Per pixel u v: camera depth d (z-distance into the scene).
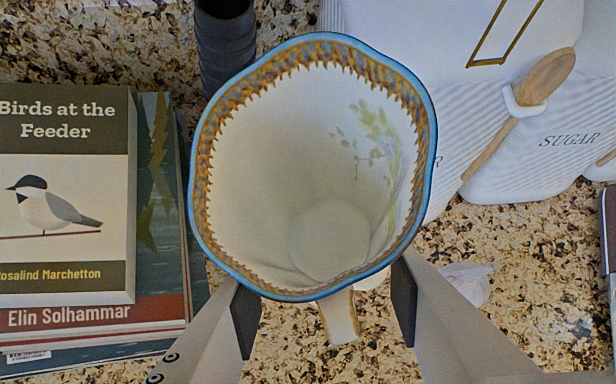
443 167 0.324
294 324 0.390
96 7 0.332
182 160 0.402
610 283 0.407
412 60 0.228
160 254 0.330
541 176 0.389
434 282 0.090
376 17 0.225
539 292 0.414
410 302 0.095
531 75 0.235
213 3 0.264
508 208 0.432
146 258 0.329
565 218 0.433
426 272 0.096
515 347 0.064
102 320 0.316
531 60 0.239
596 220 0.435
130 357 0.364
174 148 0.351
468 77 0.242
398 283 0.109
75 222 0.303
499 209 0.431
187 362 0.078
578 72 0.285
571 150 0.357
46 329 0.312
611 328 0.400
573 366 0.400
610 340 0.408
